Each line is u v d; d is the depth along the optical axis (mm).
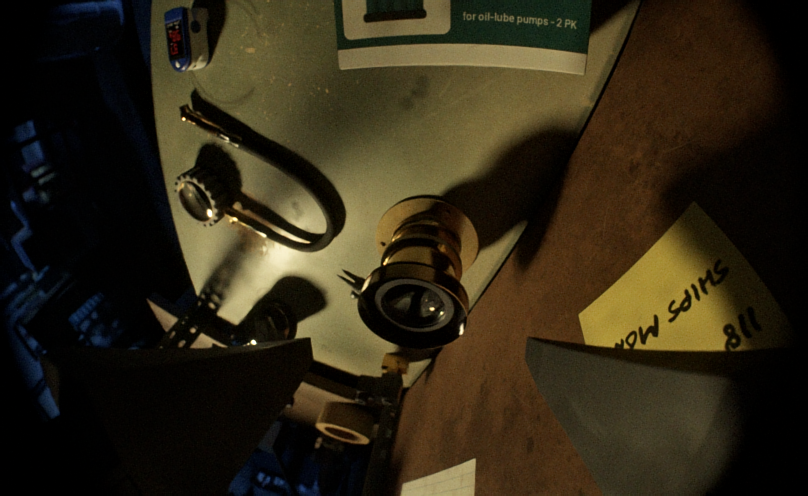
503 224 247
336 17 118
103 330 1462
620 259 110
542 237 196
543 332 152
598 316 111
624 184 121
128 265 1659
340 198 265
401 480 266
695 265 69
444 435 221
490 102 194
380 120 217
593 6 140
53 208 1772
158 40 200
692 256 71
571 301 137
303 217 287
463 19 109
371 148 232
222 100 229
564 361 67
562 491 79
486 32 111
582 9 95
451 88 194
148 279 1702
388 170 240
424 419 293
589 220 145
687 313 66
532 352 88
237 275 373
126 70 1041
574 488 75
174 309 457
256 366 67
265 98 222
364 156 237
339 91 210
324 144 237
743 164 55
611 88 149
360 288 317
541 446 107
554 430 105
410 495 219
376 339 384
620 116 135
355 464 783
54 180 1726
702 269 65
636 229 105
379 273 187
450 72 188
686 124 84
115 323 1643
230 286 394
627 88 132
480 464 146
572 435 58
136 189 1529
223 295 416
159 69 218
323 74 204
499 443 140
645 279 91
